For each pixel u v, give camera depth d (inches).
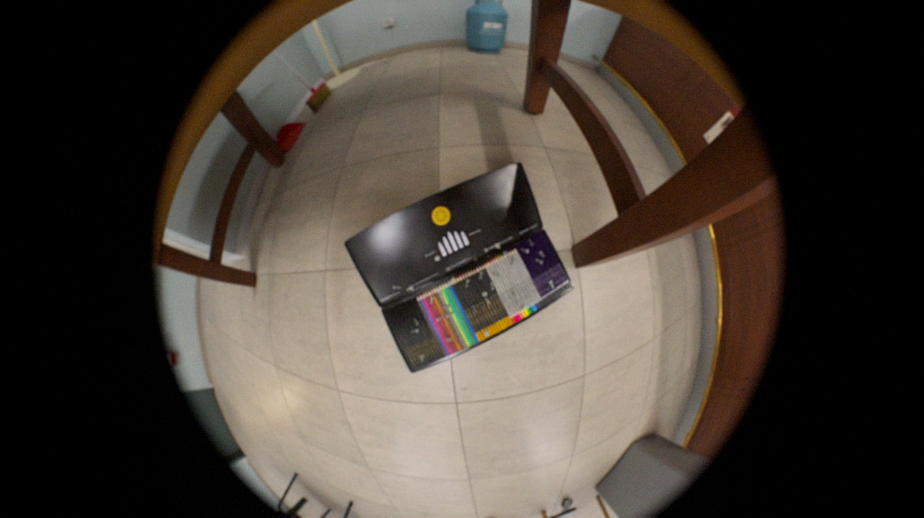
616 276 19.02
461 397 15.89
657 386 14.66
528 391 16.06
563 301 18.34
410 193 20.77
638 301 18.26
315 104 24.33
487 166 21.80
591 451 12.76
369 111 24.98
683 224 4.58
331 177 21.49
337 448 12.16
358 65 32.62
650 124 26.21
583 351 17.02
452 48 33.53
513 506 9.65
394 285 17.44
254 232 19.42
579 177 22.04
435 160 21.90
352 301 17.85
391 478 11.52
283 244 19.06
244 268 17.72
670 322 17.30
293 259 18.62
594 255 14.40
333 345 16.52
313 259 18.73
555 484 11.08
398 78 28.11
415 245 17.50
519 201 18.92
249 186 17.72
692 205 3.78
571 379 16.26
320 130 24.51
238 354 13.06
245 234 18.17
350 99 26.75
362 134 23.41
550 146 23.12
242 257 17.72
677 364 15.16
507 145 22.76
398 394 15.69
